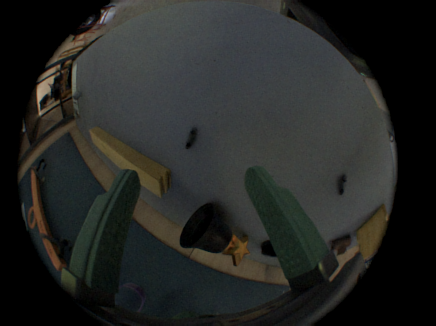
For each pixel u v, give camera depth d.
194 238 0.197
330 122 0.065
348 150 0.062
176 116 0.137
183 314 0.123
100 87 0.163
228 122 0.116
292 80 0.066
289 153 0.104
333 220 0.109
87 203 0.273
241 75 0.084
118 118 0.190
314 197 0.112
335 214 0.103
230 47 0.069
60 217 0.165
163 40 0.079
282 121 0.092
